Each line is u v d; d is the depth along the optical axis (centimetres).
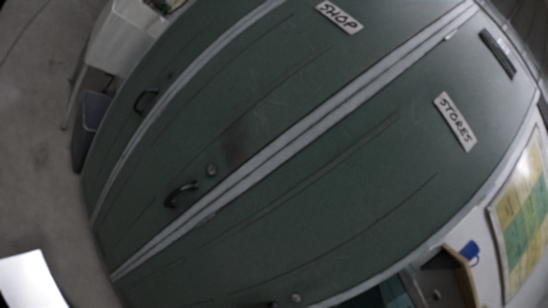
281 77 33.4
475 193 21.3
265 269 31.2
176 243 38.0
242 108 35.1
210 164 36.4
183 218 37.7
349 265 27.0
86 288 38.7
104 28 51.6
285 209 31.2
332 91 30.6
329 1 32.1
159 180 40.9
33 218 28.7
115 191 48.8
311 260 29.0
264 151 33.2
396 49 27.6
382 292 33.7
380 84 28.2
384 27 28.4
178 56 43.4
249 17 37.5
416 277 58.5
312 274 28.7
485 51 20.7
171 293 38.3
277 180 32.1
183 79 41.4
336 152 29.6
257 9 37.2
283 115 32.8
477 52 21.6
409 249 24.3
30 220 26.2
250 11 37.8
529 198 36.7
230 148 35.3
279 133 32.7
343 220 28.3
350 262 27.1
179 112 40.5
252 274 31.8
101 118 84.4
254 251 32.1
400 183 26.1
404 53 27.1
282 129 32.6
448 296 49.9
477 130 21.9
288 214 31.0
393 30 27.8
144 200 42.7
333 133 30.0
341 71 30.4
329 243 28.5
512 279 30.7
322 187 29.8
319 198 29.7
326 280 27.8
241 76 36.1
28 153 36.3
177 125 40.3
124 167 47.2
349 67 30.0
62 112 70.4
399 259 24.9
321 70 31.5
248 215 33.1
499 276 38.0
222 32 39.4
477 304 29.2
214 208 35.3
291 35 33.8
